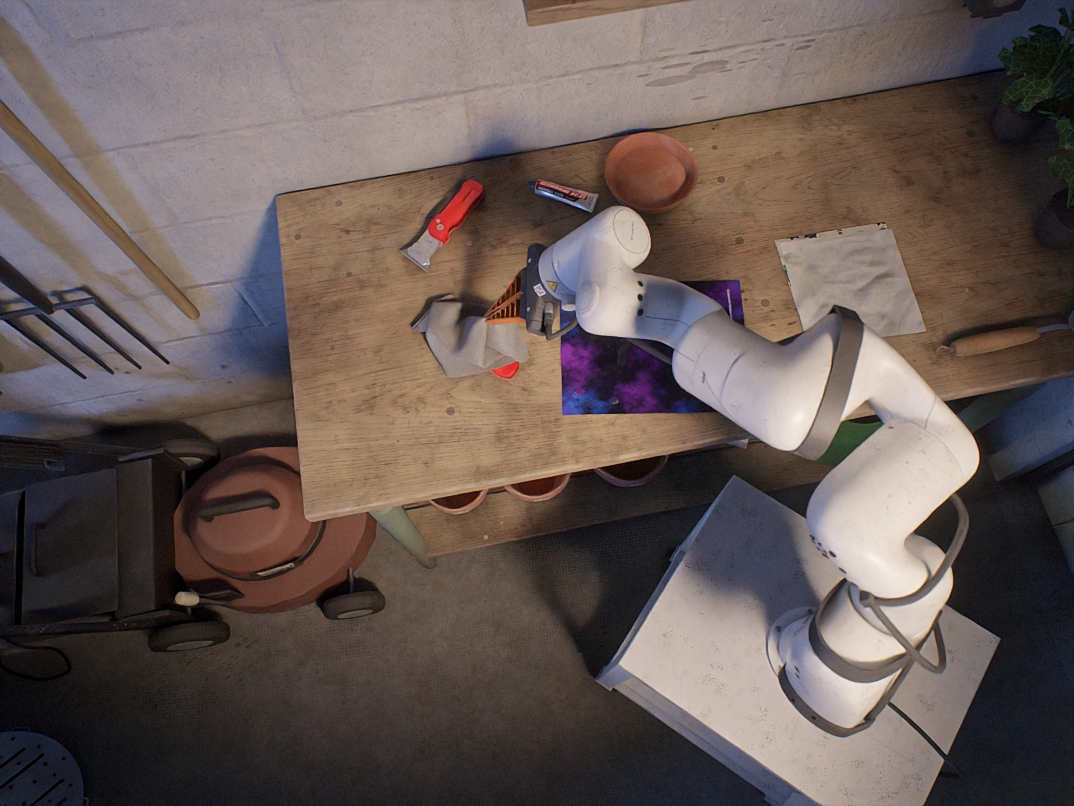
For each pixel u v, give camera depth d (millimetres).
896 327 1257
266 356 1913
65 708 1892
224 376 1964
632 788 1809
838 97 1422
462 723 1864
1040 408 1818
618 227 945
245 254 1517
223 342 1815
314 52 1117
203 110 1178
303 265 1320
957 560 1970
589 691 1882
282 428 2124
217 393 2040
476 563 1991
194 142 1233
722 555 1280
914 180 1353
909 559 727
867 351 747
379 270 1313
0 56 1033
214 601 1774
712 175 1364
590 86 1281
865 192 1347
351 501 1181
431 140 1326
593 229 955
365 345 1267
